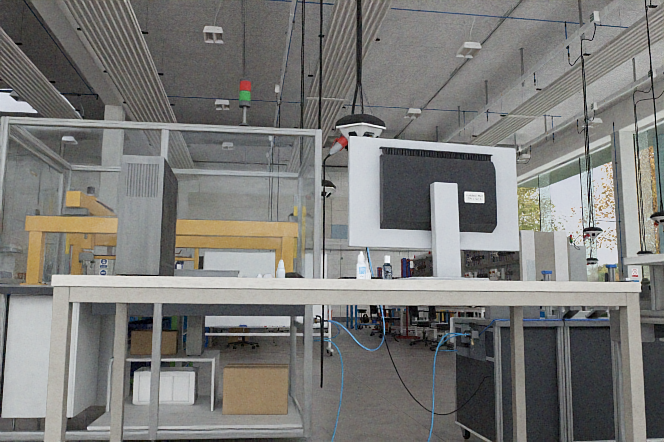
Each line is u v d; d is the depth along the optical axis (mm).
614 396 2197
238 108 18530
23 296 3325
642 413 1447
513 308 2125
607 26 12742
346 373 7140
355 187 1641
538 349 3282
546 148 22182
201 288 1353
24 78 13512
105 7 10141
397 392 5665
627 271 17064
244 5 12027
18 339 3290
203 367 7623
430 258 14737
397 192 1636
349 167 1647
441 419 4365
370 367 7812
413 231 1663
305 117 16821
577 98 17302
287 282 1375
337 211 25850
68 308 1310
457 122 19776
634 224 17285
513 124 17225
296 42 13751
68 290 1314
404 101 17754
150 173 1439
